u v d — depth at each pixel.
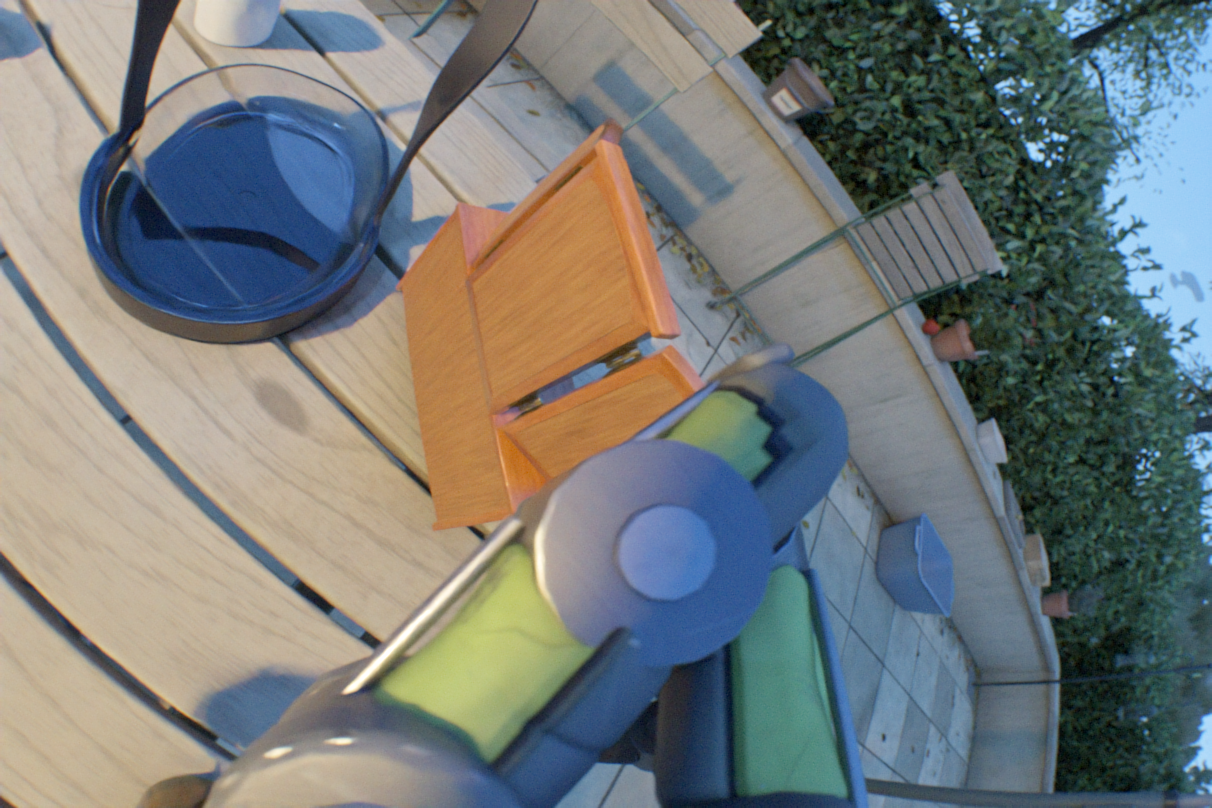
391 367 0.207
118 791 0.089
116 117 0.145
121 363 0.135
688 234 1.834
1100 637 2.629
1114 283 1.519
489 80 1.418
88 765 0.087
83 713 0.093
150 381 0.141
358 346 0.200
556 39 1.494
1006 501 1.982
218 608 0.135
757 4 1.548
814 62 1.621
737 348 1.802
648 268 0.103
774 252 1.727
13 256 0.113
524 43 1.546
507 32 0.148
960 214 1.275
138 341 0.141
